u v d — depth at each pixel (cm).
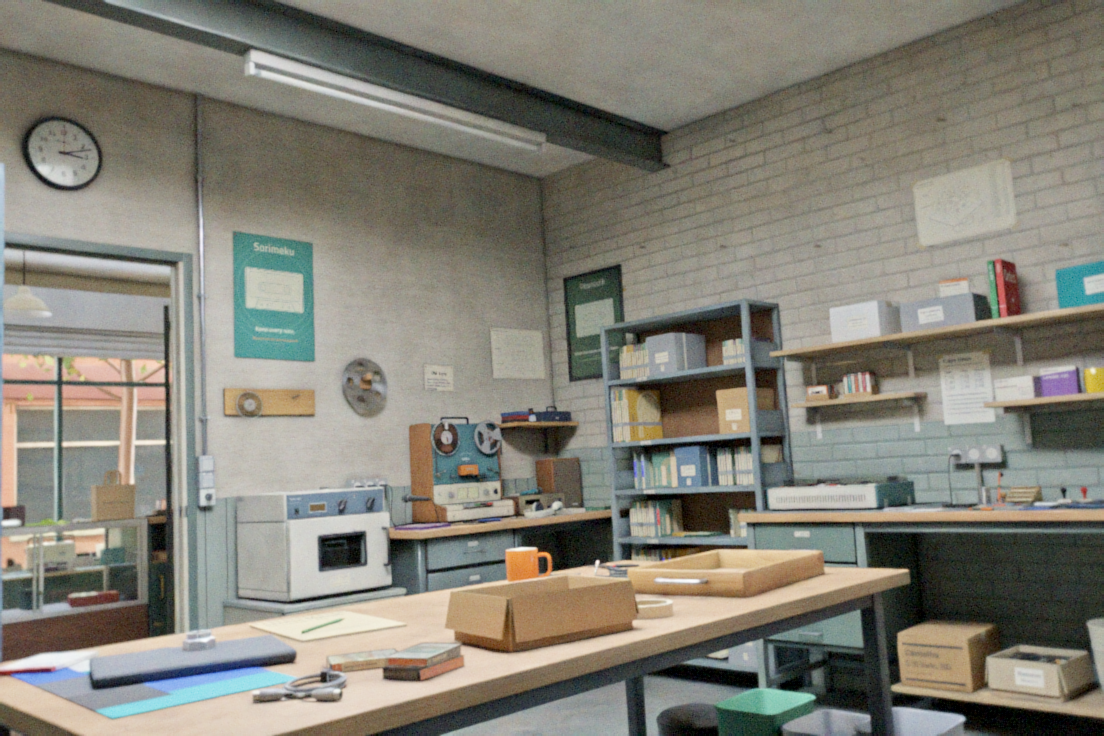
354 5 368.4
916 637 372.9
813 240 463.8
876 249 440.4
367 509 425.4
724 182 501.5
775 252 478.6
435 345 524.5
